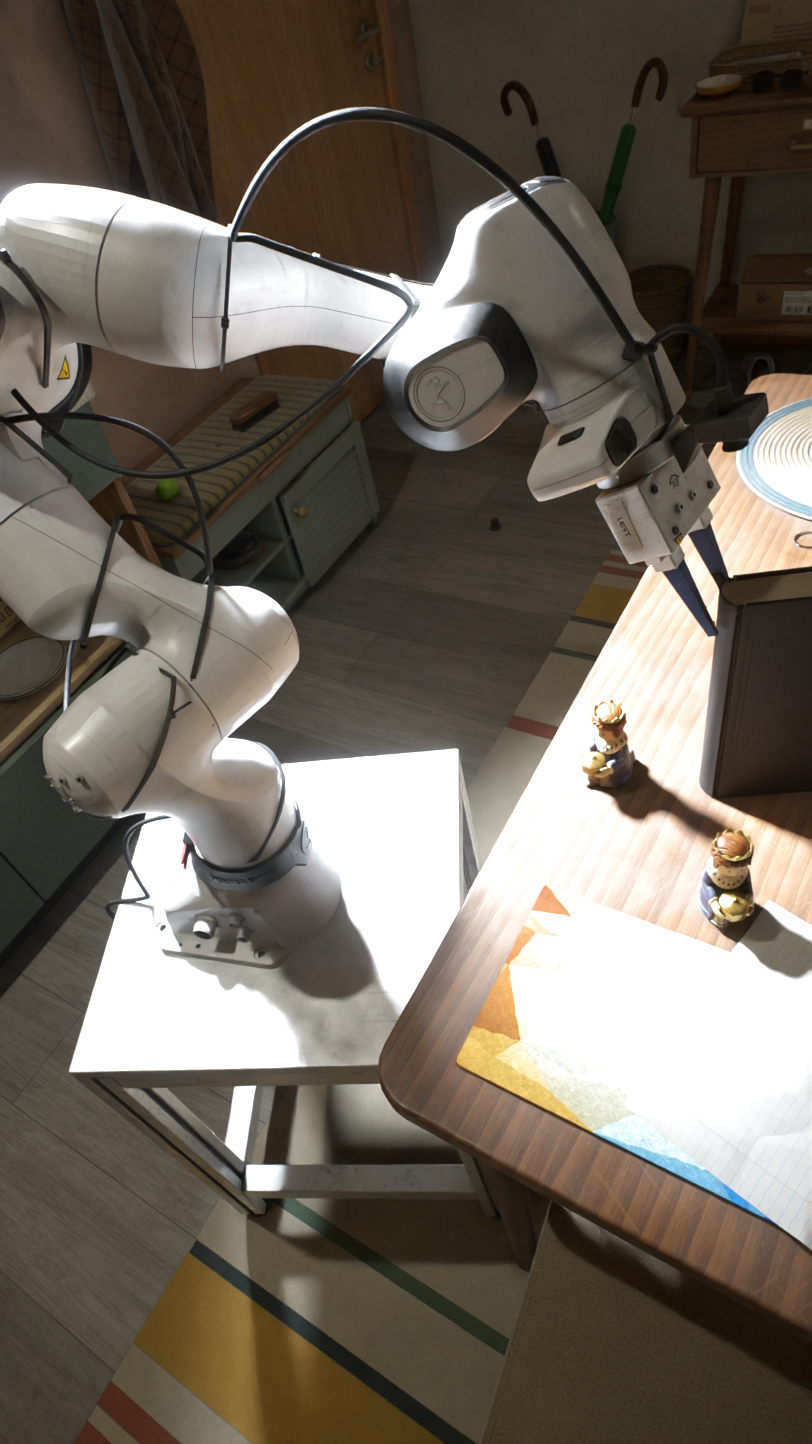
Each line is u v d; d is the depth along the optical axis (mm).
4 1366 1246
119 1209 1365
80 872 1854
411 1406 1119
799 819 763
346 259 2726
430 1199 1283
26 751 1572
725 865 653
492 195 2951
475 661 2077
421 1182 1175
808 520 1042
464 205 3025
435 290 572
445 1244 1239
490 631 2141
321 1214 1299
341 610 2319
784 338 2789
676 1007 668
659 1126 612
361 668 2141
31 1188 1415
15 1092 1538
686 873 749
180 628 718
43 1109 1506
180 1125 1048
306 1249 1270
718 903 683
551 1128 628
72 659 833
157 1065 877
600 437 544
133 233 594
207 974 939
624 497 595
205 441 2150
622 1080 639
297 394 2232
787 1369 724
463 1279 1205
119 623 734
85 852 1764
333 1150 1359
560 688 1954
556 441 583
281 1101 1429
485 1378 1124
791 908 708
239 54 2162
